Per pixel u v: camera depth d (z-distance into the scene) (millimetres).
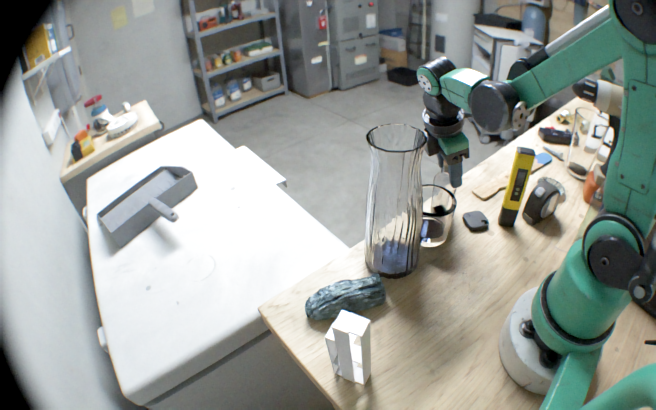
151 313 496
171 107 2960
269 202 701
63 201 778
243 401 601
